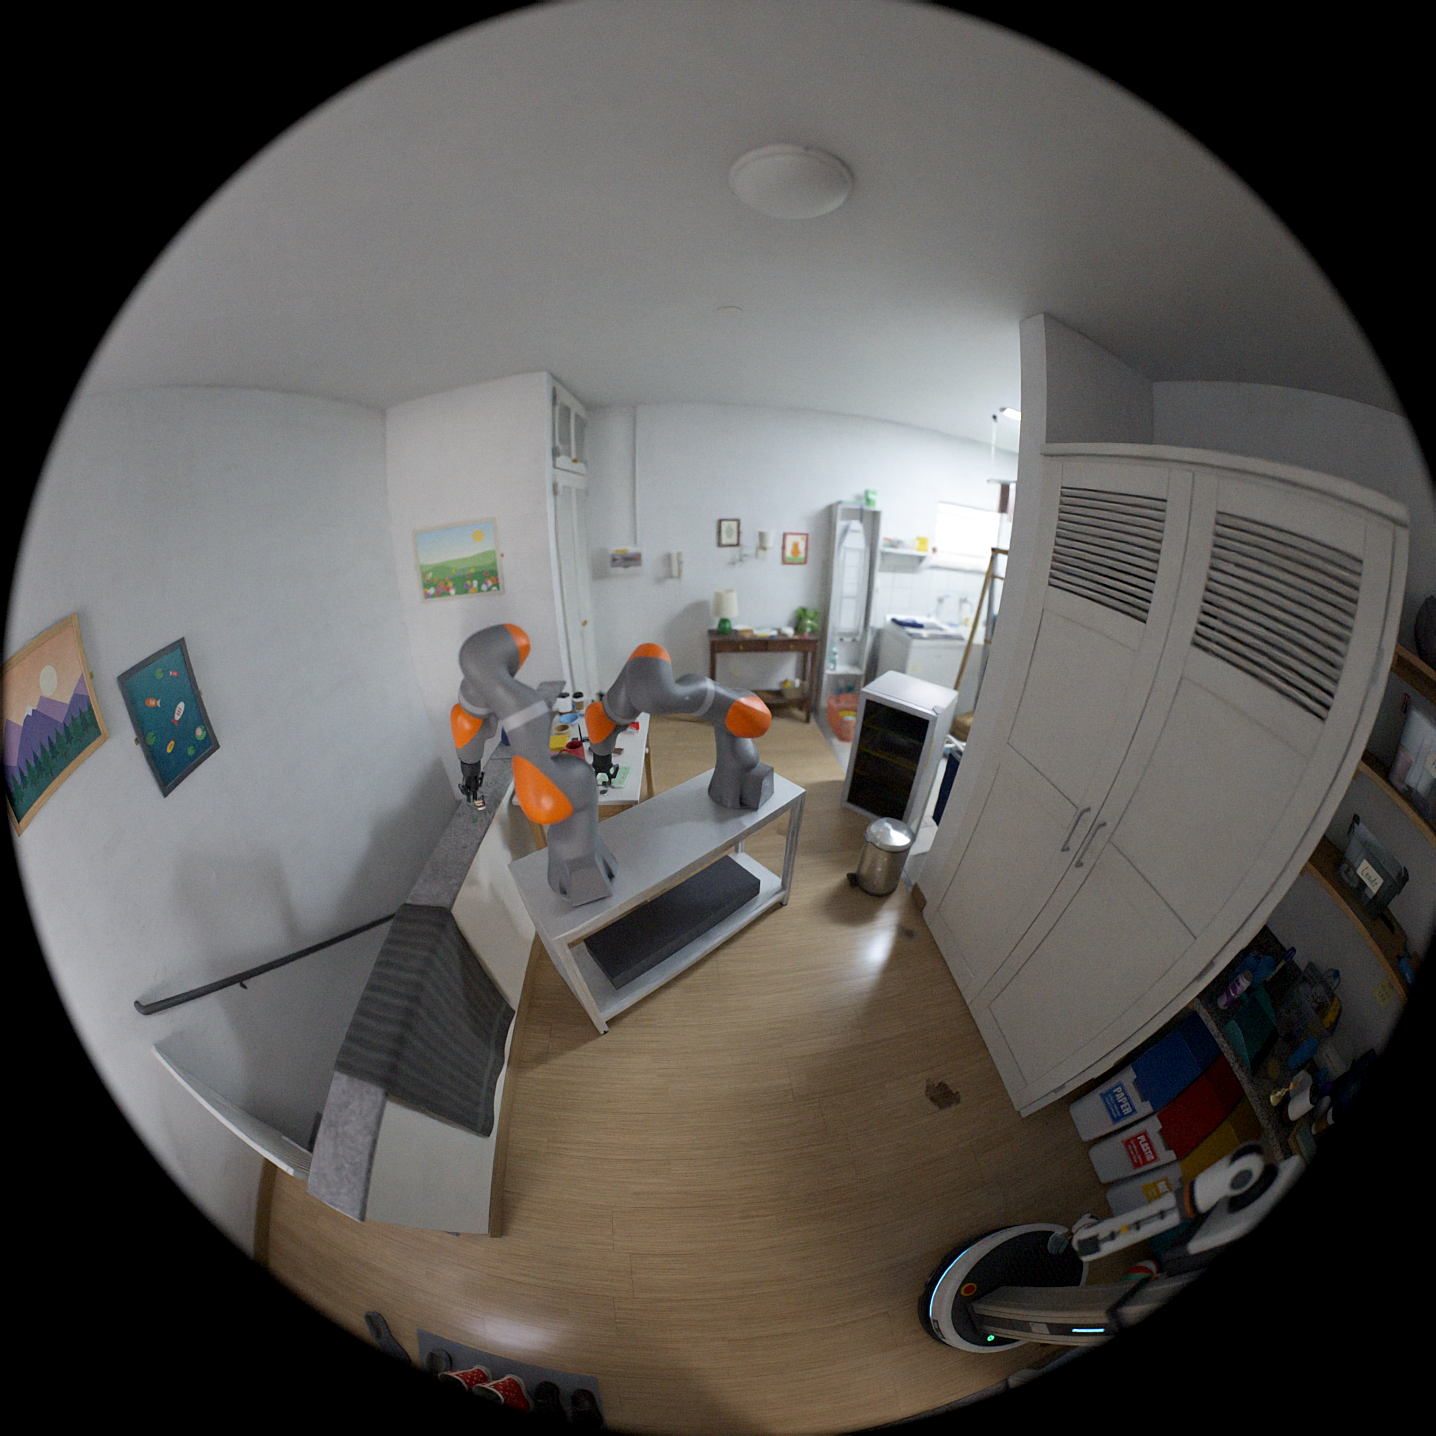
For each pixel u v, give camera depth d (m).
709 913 1.754
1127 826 0.849
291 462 1.074
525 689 1.073
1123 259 0.353
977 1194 0.703
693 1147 1.008
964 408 2.226
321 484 1.326
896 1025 1.446
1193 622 0.630
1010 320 0.942
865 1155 0.951
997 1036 1.224
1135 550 0.780
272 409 0.833
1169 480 0.609
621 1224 0.699
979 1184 0.739
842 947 1.840
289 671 1.294
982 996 1.381
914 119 0.204
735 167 0.425
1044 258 0.521
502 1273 0.393
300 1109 0.638
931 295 0.938
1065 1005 0.940
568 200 0.493
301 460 1.136
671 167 0.426
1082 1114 0.813
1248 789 0.481
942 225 0.543
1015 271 0.639
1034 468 1.115
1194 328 0.418
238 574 0.917
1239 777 0.510
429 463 1.895
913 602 3.794
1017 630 1.343
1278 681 0.403
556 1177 0.823
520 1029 1.329
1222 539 0.502
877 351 1.568
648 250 0.794
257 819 1.035
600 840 1.261
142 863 0.385
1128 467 0.727
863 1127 1.057
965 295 0.875
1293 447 0.372
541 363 1.666
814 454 3.131
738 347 1.682
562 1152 0.920
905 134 0.255
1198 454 0.493
